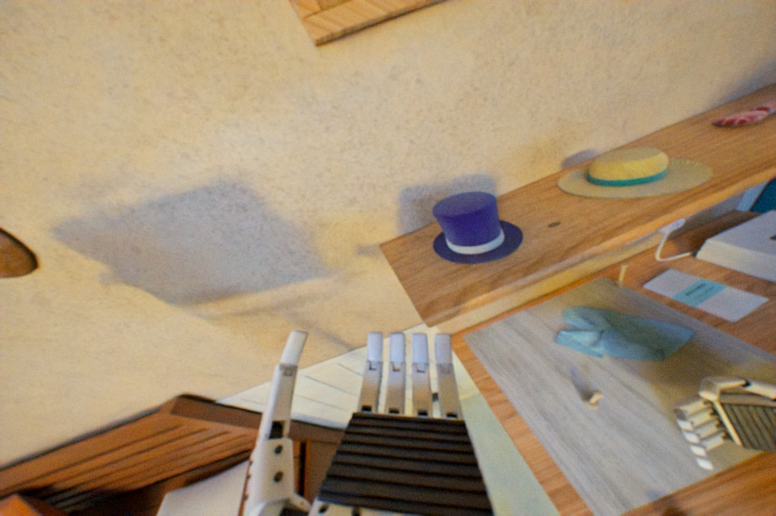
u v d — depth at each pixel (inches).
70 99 7.72
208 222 11.59
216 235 12.09
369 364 7.34
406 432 4.75
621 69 11.89
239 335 16.92
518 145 13.20
